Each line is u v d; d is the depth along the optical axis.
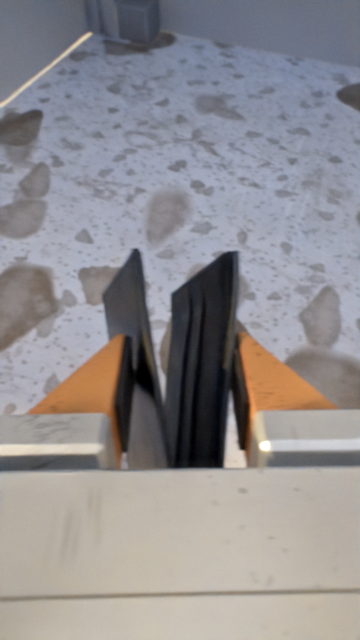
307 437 0.098
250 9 0.491
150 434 0.142
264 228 0.349
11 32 0.439
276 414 0.104
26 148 0.415
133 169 0.395
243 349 0.133
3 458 0.098
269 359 0.129
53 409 0.112
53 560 0.076
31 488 0.088
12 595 0.072
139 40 0.532
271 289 0.314
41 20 0.470
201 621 0.068
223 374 0.135
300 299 0.308
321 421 0.102
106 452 0.101
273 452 0.097
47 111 0.451
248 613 0.069
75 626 0.068
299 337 0.290
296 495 0.085
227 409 0.132
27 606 0.071
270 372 0.123
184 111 0.447
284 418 0.103
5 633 0.068
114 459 0.112
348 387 0.269
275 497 0.085
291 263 0.327
